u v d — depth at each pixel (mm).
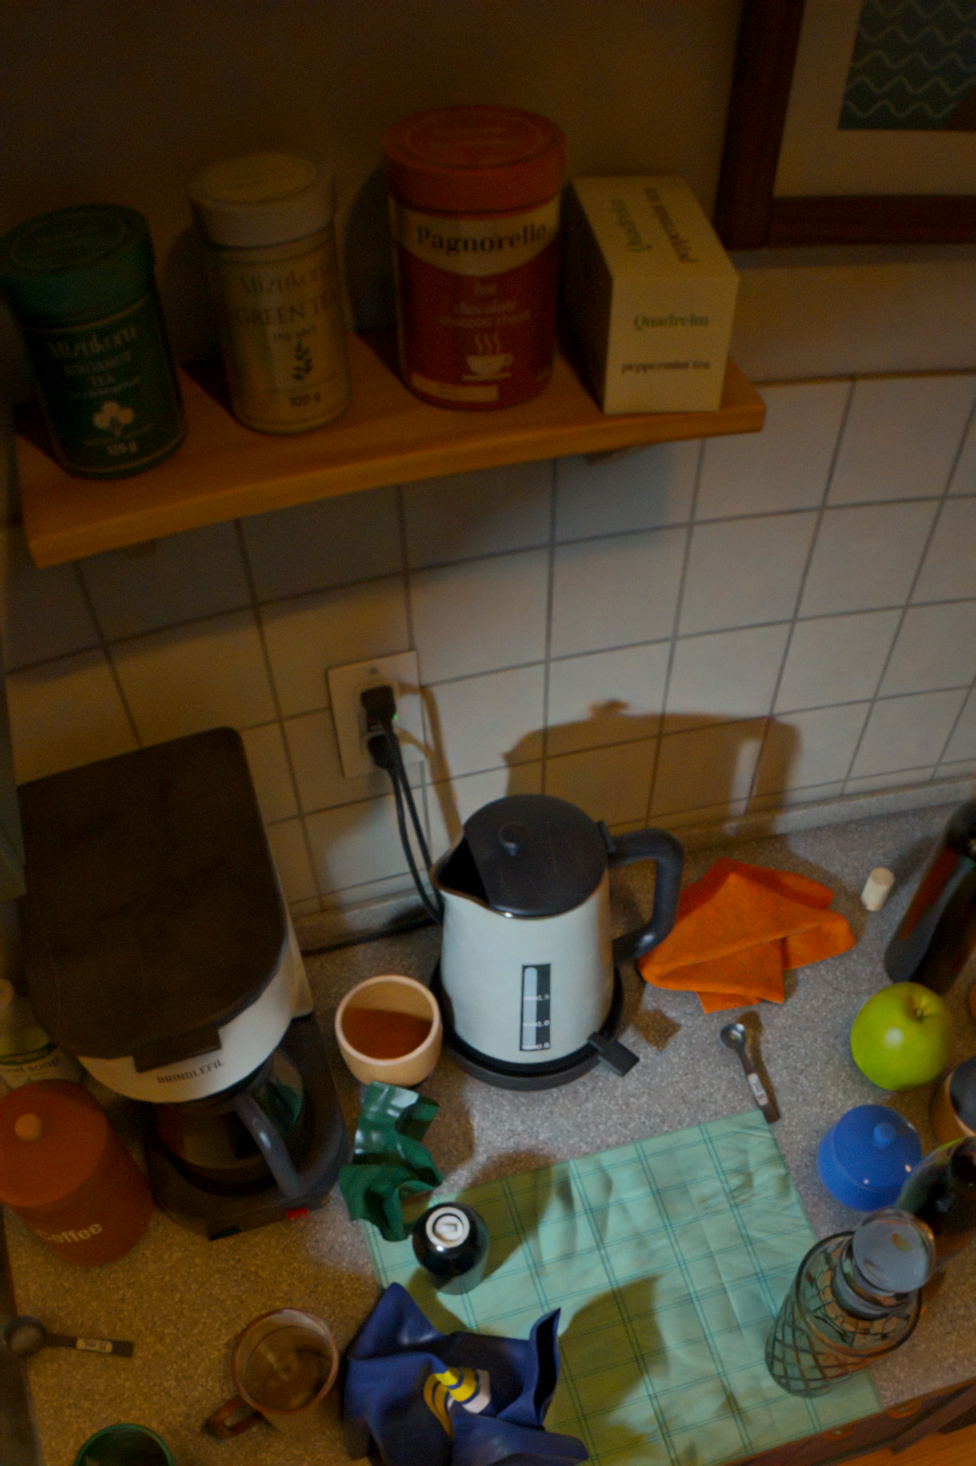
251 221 417
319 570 704
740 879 1058
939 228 560
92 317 431
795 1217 998
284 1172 864
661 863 898
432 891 1054
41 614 661
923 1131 1030
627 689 896
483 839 842
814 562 815
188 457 520
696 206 496
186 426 518
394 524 688
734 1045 1047
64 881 711
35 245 418
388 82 441
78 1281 959
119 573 654
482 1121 1016
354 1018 985
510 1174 1002
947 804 1152
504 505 698
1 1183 830
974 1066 965
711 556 786
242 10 393
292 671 777
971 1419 1860
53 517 504
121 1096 1013
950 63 474
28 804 731
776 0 426
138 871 715
